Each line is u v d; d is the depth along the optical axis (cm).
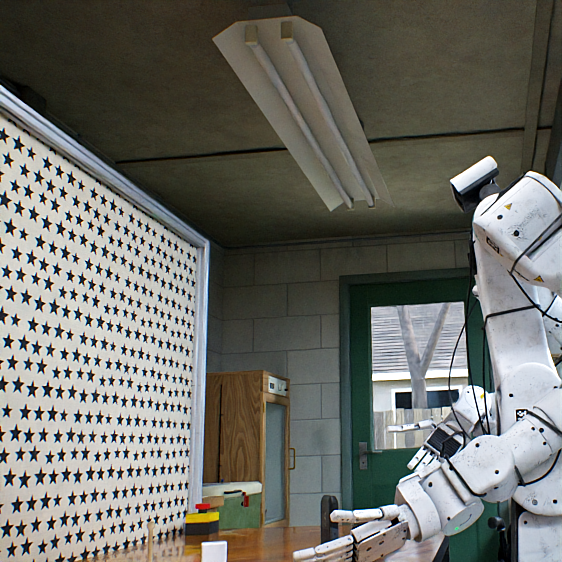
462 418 164.4
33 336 132.3
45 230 137.9
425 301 392.8
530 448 106.0
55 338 139.1
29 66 221.1
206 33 207.8
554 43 220.2
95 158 152.6
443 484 105.2
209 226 378.9
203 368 205.5
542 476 112.3
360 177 249.0
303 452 380.6
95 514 149.6
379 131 275.5
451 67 231.6
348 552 98.9
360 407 383.1
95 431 151.4
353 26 207.3
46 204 138.8
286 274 404.3
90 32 205.0
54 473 136.3
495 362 126.5
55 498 136.1
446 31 211.6
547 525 119.4
